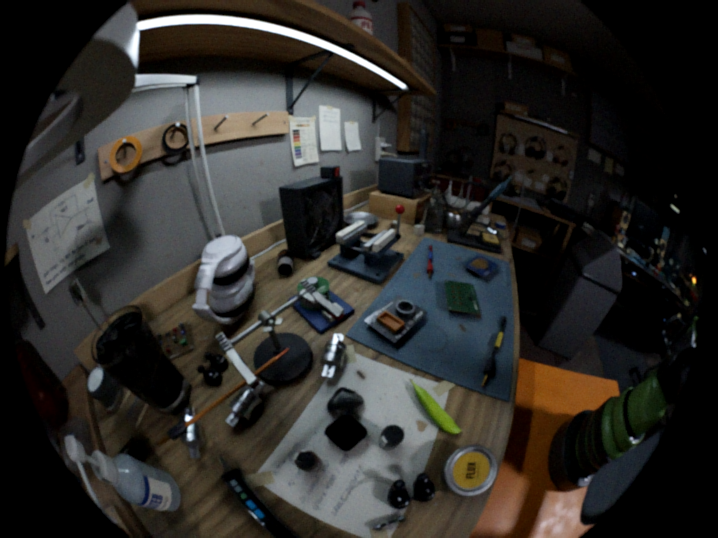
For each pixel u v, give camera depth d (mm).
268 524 79
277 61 339
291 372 237
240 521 82
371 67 409
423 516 100
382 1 455
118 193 200
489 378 227
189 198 337
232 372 241
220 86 280
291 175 553
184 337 271
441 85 1452
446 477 121
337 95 567
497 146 1486
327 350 253
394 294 380
